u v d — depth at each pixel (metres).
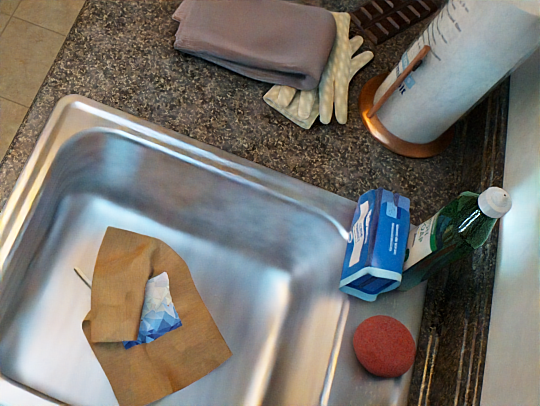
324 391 0.780
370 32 1.039
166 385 0.938
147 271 0.975
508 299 0.721
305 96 0.948
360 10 1.065
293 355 0.926
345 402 0.772
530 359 0.640
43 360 0.958
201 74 0.995
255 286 1.024
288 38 0.962
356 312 0.826
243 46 0.980
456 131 0.967
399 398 0.773
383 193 0.828
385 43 1.041
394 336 0.778
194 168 0.926
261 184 0.907
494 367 0.696
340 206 0.894
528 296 0.686
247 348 0.978
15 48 2.147
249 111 0.967
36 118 0.946
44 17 2.213
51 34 2.180
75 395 0.936
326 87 0.958
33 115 0.948
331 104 0.946
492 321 0.735
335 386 0.781
